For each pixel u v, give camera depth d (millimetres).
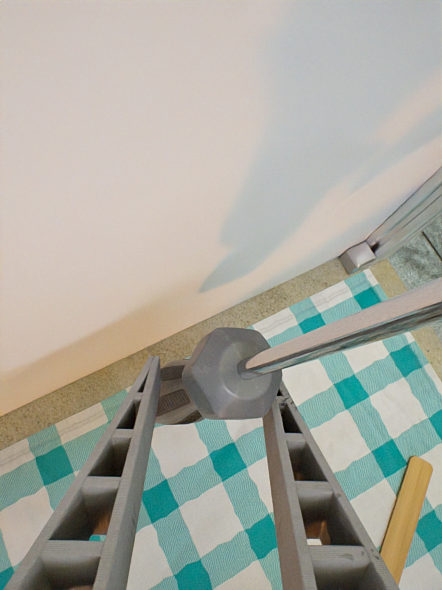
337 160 149
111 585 78
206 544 260
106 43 63
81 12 57
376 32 92
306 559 80
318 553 82
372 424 293
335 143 135
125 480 96
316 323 312
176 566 255
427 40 105
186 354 296
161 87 77
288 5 73
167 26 66
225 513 266
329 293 321
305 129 117
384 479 283
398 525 272
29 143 74
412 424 296
